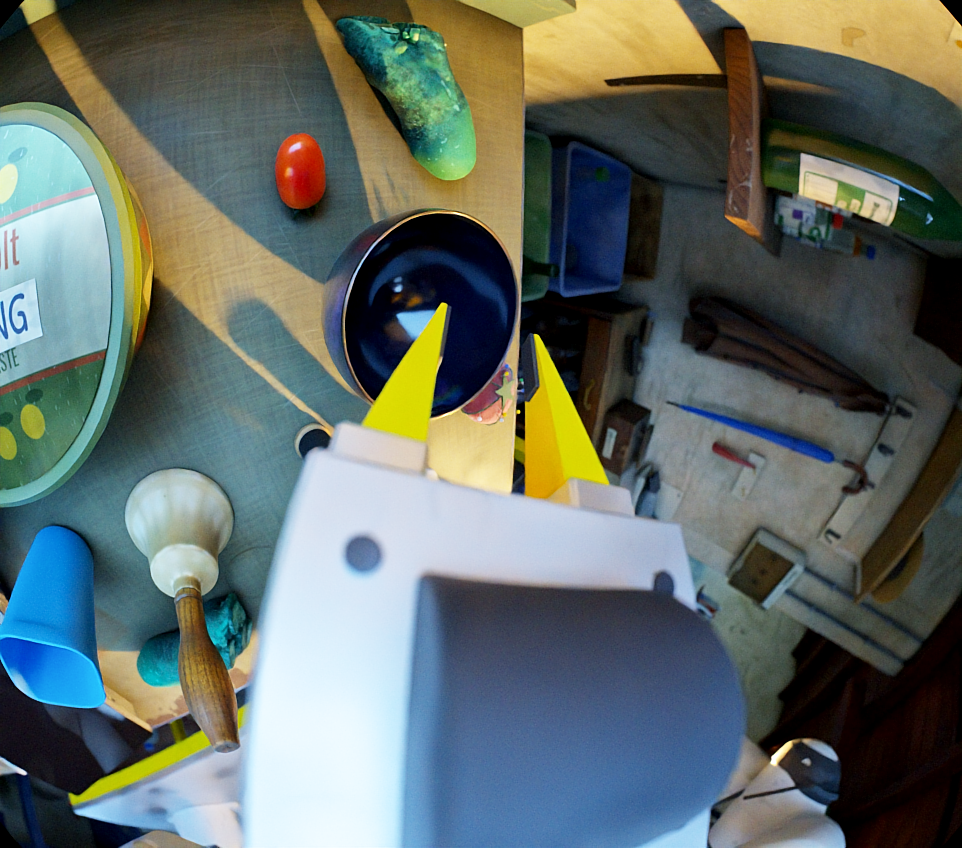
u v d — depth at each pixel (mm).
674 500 1442
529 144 585
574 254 966
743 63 123
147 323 123
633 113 396
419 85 130
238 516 209
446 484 58
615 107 386
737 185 190
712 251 956
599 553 61
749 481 1116
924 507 452
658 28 151
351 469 53
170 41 52
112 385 85
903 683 435
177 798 196
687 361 1197
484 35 164
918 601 506
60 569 83
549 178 609
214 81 87
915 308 444
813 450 839
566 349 1406
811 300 748
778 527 1063
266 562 238
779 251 666
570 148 576
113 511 136
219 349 164
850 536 799
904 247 404
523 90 213
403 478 56
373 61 112
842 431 778
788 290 800
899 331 518
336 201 175
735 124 162
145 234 97
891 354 564
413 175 199
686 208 955
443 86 136
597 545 62
